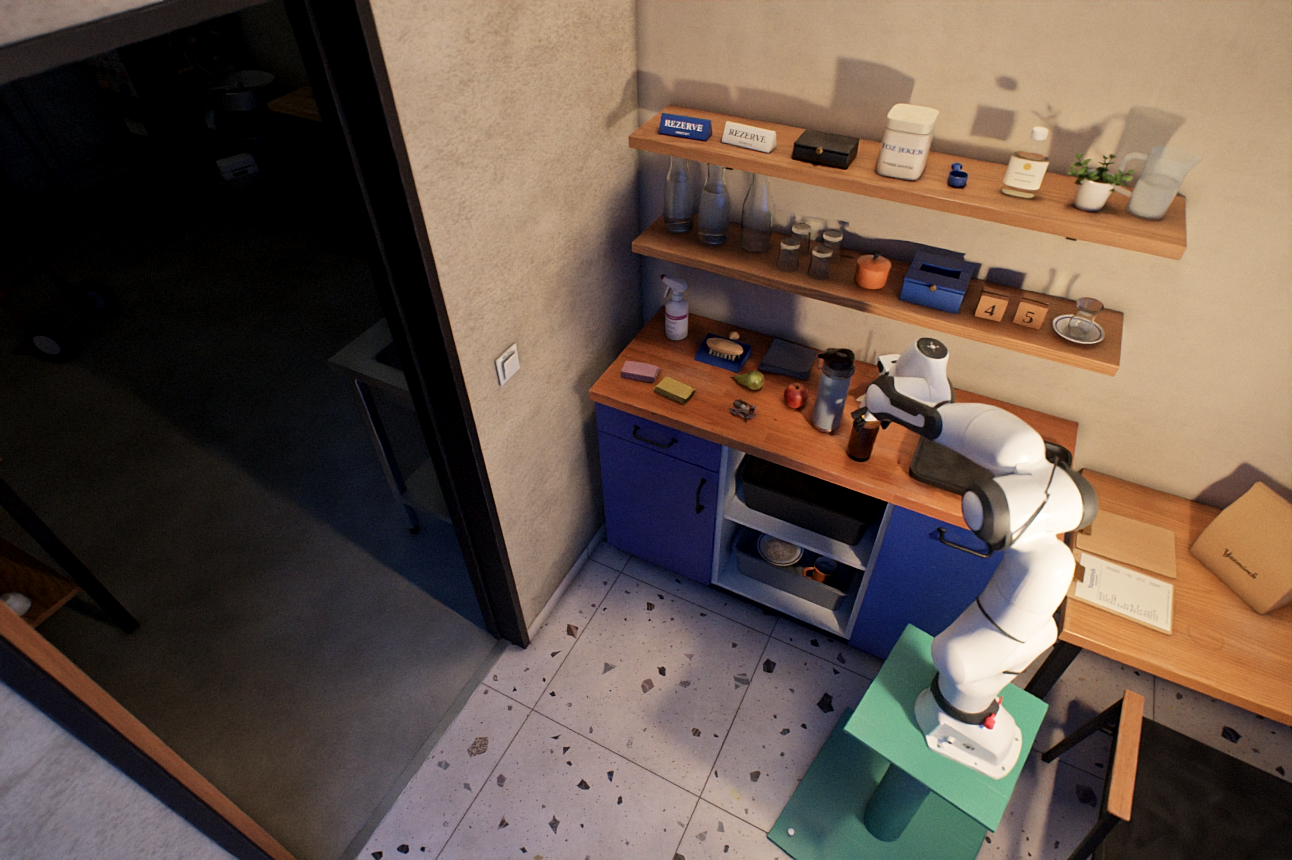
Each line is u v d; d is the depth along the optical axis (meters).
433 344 1.637
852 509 2.360
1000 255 1.870
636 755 2.287
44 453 3.268
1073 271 1.813
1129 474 2.096
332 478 3.142
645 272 2.446
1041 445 1.257
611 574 2.774
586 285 2.134
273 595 2.720
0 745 1.017
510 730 2.347
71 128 4.920
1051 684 1.970
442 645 2.566
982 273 1.922
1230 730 2.329
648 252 2.079
